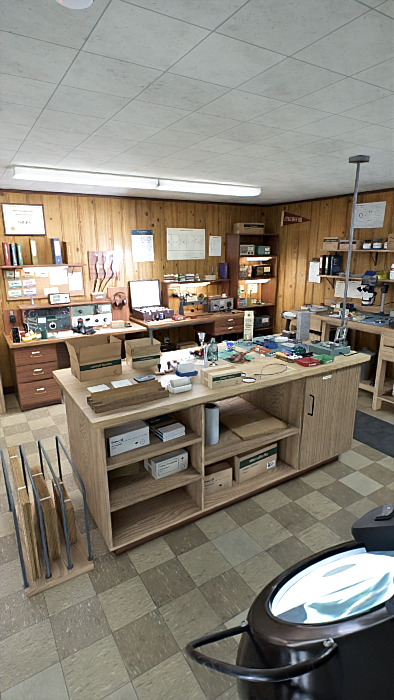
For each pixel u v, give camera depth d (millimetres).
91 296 4559
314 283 5292
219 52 1218
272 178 3525
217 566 2062
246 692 269
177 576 2002
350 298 4828
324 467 2972
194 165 2930
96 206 4564
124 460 1960
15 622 1763
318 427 2720
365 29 1094
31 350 3902
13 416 3906
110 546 2031
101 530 2146
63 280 4546
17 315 4184
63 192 4320
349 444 2980
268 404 2893
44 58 1249
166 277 5191
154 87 1484
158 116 1816
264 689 253
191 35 1119
